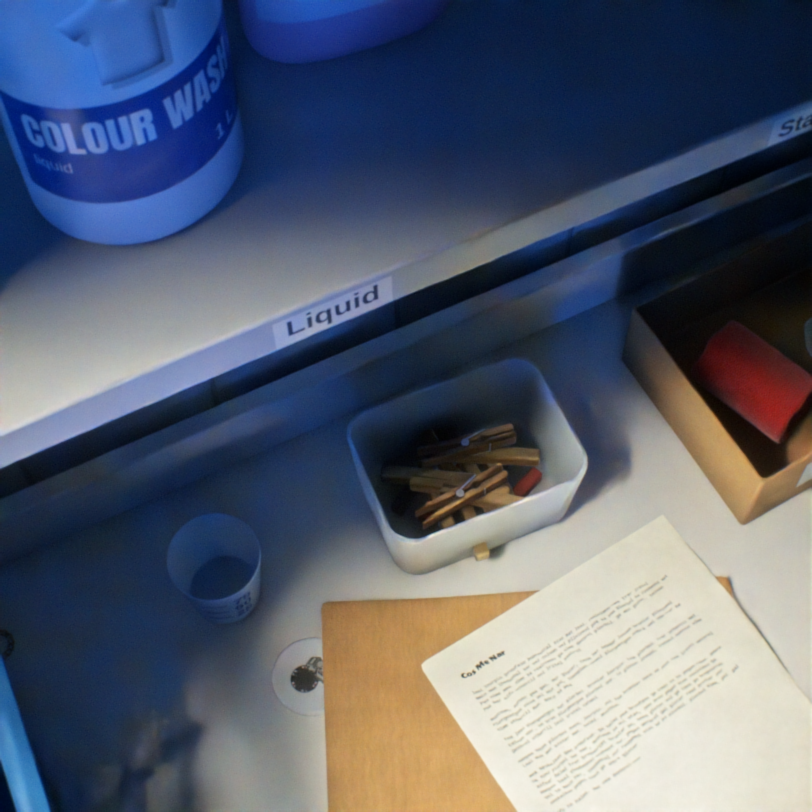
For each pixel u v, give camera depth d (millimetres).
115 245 495
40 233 500
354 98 533
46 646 894
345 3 517
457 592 908
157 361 466
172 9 410
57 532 927
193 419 920
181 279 485
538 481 943
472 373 916
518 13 558
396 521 936
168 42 418
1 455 462
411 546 854
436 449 921
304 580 917
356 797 828
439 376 1004
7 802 830
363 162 514
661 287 1043
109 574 923
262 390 931
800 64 539
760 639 876
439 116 526
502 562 920
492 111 527
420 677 870
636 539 923
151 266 489
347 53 543
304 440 977
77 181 458
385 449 946
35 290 485
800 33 549
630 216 1020
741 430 967
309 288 481
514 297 968
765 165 1054
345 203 503
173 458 922
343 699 859
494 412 966
